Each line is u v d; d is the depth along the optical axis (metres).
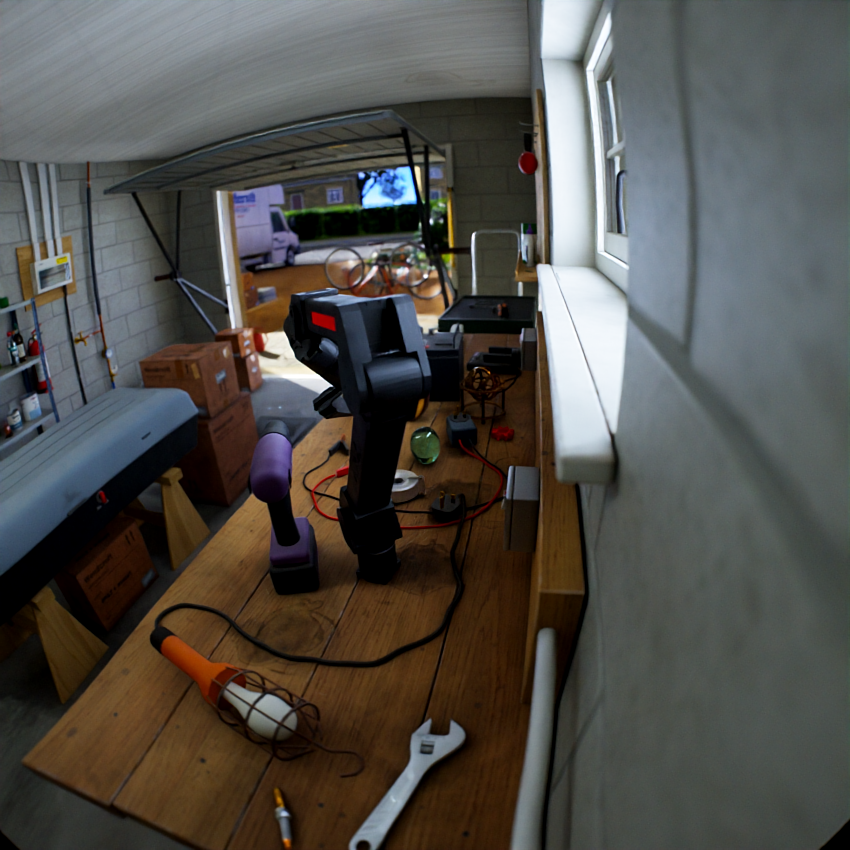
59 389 3.027
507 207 3.548
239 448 2.618
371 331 0.514
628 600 0.253
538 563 0.473
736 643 0.102
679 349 0.197
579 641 0.419
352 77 2.503
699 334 0.163
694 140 0.143
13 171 2.255
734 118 0.100
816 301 0.075
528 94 3.042
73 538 1.347
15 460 1.368
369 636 0.607
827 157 0.065
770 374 0.102
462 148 3.431
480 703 0.494
